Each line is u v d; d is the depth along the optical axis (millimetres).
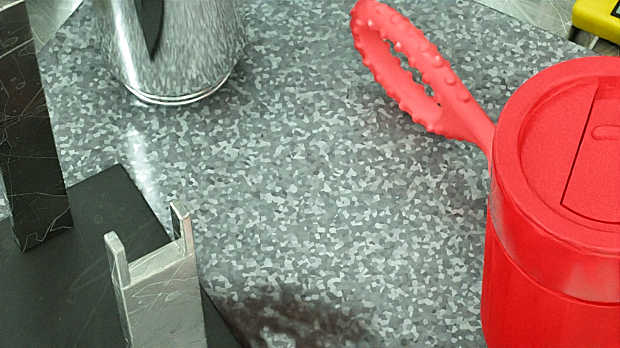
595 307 609
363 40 764
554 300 615
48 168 697
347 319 713
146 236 731
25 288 717
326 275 726
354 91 782
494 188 611
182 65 747
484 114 730
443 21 806
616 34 815
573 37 831
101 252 727
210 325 705
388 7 742
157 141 769
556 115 620
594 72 626
